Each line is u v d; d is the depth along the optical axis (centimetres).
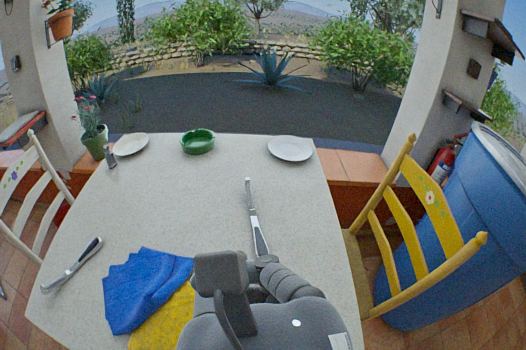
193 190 49.5
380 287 90.0
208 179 52.6
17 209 110.4
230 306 8.1
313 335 8.6
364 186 96.8
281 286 14.0
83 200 43.6
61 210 101.2
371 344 74.8
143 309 22.6
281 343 7.9
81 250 33.4
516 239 22.3
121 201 45.0
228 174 54.4
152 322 23.0
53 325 19.3
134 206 44.3
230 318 8.2
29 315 17.8
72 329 20.6
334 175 94.1
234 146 63.9
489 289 33.9
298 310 10.3
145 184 49.9
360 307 54.5
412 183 47.0
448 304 48.6
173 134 68.2
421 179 43.2
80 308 24.3
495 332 48.2
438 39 49.9
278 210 46.6
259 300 17.6
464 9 31.1
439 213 35.7
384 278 89.4
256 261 18.1
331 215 46.1
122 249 35.8
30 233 98.2
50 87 60.8
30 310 18.7
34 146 46.5
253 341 8.1
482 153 36.4
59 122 73.4
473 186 39.8
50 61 54.9
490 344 43.6
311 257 38.2
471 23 31.3
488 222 32.5
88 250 32.5
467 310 73.2
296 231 42.6
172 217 43.2
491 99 235.1
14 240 32.1
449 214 32.4
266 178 54.1
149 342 20.5
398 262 81.6
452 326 69.0
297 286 13.2
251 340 8.1
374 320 85.0
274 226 43.3
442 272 30.2
